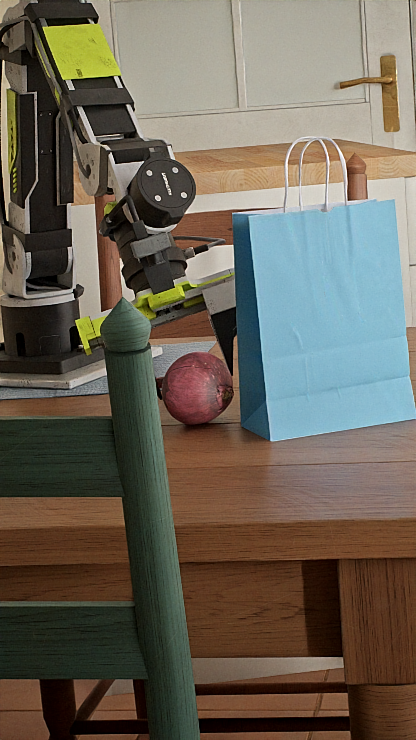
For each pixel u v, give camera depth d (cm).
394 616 126.3
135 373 96.5
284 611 131.6
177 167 157.3
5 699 292.3
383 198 280.3
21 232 185.7
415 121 401.6
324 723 193.8
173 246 160.1
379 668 127.4
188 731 105.4
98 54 170.3
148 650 103.5
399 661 127.0
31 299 187.9
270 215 146.7
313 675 292.2
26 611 103.9
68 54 169.0
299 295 148.1
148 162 156.3
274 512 124.9
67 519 127.5
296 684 234.1
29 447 99.5
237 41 405.2
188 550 124.2
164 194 155.4
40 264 187.0
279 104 406.7
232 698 284.5
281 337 147.8
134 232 153.3
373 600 126.4
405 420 152.6
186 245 229.6
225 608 132.4
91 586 134.1
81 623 103.8
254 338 152.0
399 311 151.9
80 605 103.8
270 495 129.8
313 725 193.9
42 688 197.5
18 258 187.0
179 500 130.5
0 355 191.6
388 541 121.2
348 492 128.9
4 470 99.8
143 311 159.6
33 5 170.1
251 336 152.2
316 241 148.4
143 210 155.7
